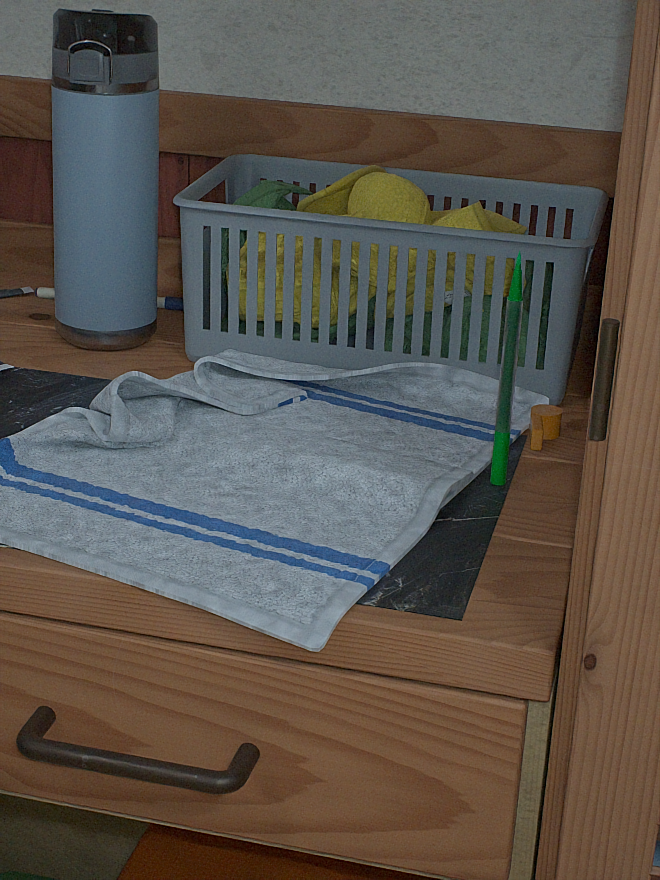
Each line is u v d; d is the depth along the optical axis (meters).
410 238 1.140
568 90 1.265
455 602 0.888
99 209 1.189
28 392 1.152
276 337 1.203
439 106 1.295
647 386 0.752
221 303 1.307
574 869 0.861
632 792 0.835
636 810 0.838
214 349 1.213
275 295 1.184
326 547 0.935
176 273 1.387
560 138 1.262
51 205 1.404
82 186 1.185
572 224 1.270
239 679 0.898
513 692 0.859
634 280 0.735
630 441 0.764
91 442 1.043
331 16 1.290
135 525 0.951
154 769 0.888
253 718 0.906
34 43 1.361
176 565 0.906
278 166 1.310
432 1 1.266
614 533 0.783
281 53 1.311
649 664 0.805
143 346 1.257
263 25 1.306
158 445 1.061
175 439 1.065
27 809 1.632
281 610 0.871
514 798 0.883
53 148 1.198
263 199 1.266
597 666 0.813
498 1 1.253
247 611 0.871
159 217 1.383
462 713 0.870
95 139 1.169
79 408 1.058
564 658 0.844
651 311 0.738
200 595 0.880
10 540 0.926
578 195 1.262
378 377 1.183
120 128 1.169
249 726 0.908
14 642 0.928
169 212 1.379
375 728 0.888
